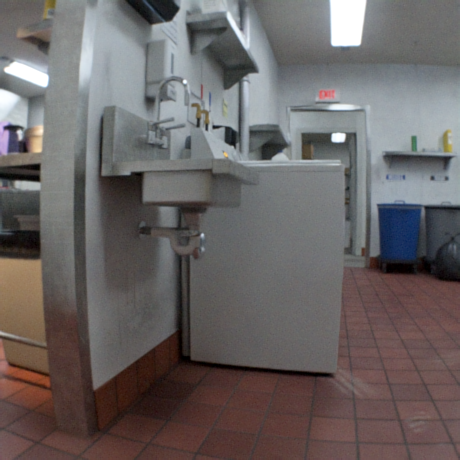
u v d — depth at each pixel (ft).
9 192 10.543
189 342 6.010
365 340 6.864
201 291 5.690
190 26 6.040
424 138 15.406
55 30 3.458
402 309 9.032
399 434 3.631
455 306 9.031
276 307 5.413
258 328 5.493
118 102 4.132
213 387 5.021
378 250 16.163
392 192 15.898
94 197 3.784
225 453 3.475
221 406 4.488
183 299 5.976
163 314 5.482
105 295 4.008
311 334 5.300
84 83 3.482
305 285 5.295
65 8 3.422
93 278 3.790
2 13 10.619
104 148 3.794
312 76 16.531
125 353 4.408
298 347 5.354
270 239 5.394
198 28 6.356
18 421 3.713
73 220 3.458
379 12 11.193
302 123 21.226
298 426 3.979
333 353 5.228
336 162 5.325
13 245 4.850
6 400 4.148
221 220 5.563
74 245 3.473
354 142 20.930
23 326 5.011
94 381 3.755
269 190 5.367
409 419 3.921
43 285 3.591
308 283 5.283
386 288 11.736
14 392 4.395
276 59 16.142
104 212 3.973
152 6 4.234
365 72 15.909
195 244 4.295
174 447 3.556
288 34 13.540
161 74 4.634
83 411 3.555
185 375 5.401
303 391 4.872
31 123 20.629
